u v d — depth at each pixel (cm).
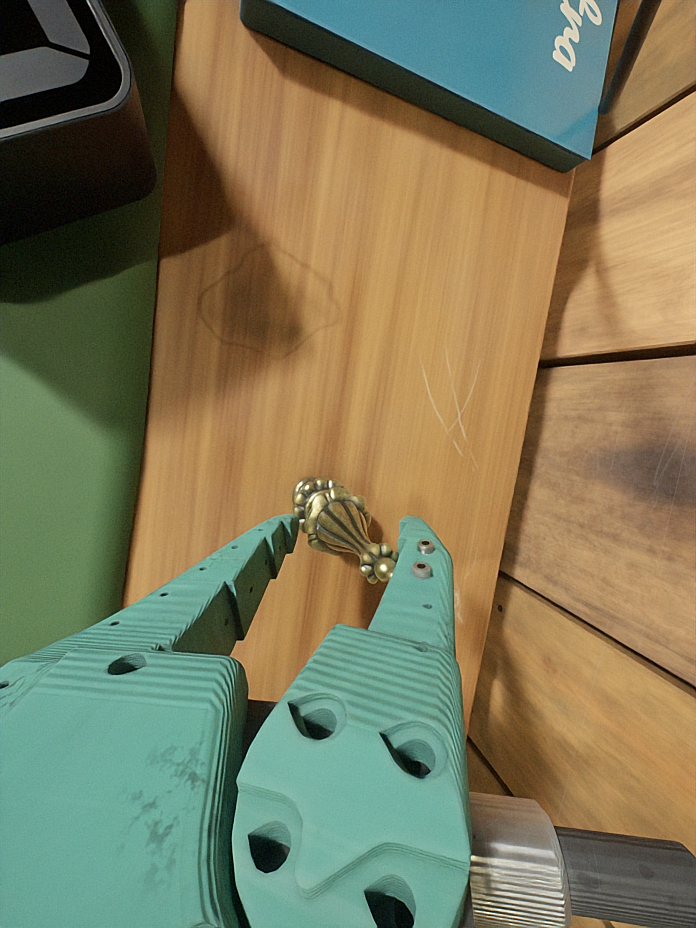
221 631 7.9
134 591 13.7
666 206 18.5
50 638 12.8
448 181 15.8
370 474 16.4
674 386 17.4
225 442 14.1
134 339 12.5
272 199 13.5
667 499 17.2
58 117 7.8
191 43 12.1
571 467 21.8
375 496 16.6
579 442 21.5
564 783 20.3
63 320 11.7
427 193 15.5
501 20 14.3
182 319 13.0
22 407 11.7
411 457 17.0
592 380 21.2
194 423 13.6
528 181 17.1
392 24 12.9
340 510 11.4
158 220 12.2
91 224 11.7
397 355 16.0
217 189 12.9
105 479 12.7
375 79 13.9
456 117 15.2
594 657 19.5
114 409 12.5
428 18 13.3
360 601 17.1
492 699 25.5
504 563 25.7
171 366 13.1
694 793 15.3
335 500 11.9
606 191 21.6
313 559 16.0
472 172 16.1
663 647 16.7
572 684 20.5
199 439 13.8
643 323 18.9
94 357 12.2
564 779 20.3
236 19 12.4
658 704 16.7
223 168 12.8
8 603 12.3
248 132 13.0
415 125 15.0
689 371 16.9
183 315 13.0
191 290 13.0
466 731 20.6
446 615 6.9
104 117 8.2
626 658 18.2
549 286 18.4
